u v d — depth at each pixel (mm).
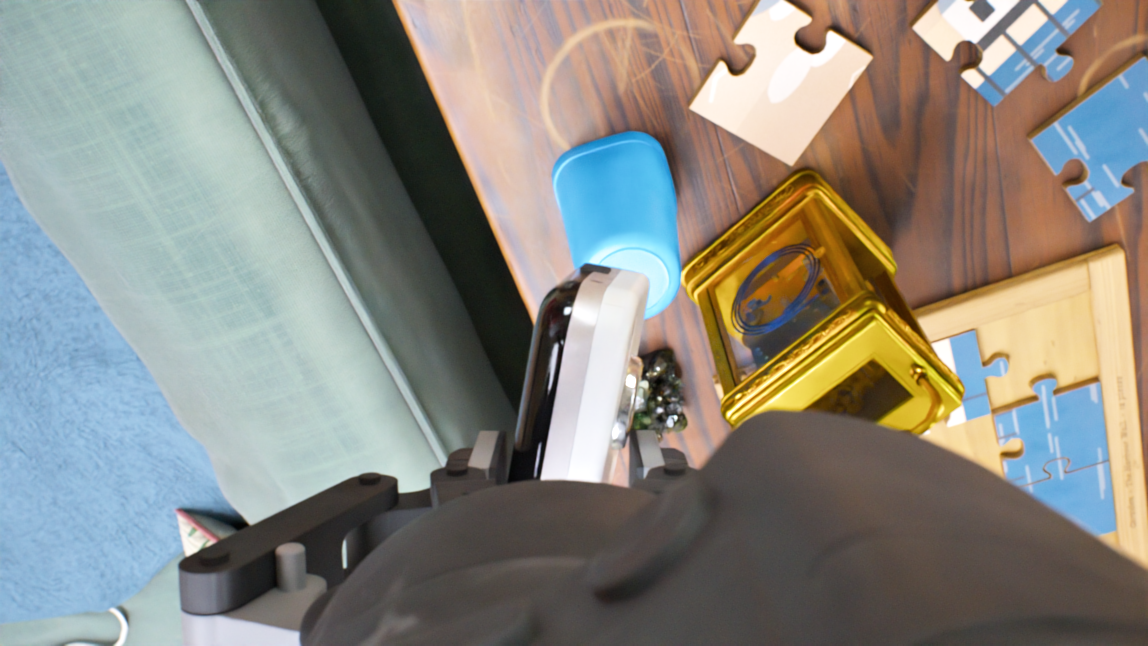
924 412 490
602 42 530
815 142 568
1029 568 51
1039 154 577
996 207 596
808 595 53
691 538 75
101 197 548
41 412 1117
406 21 519
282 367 612
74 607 1280
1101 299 623
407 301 679
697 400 662
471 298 1011
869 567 51
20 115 527
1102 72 554
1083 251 616
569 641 75
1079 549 59
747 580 61
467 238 979
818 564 55
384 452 655
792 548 59
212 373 616
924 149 574
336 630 114
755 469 75
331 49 826
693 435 677
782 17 522
